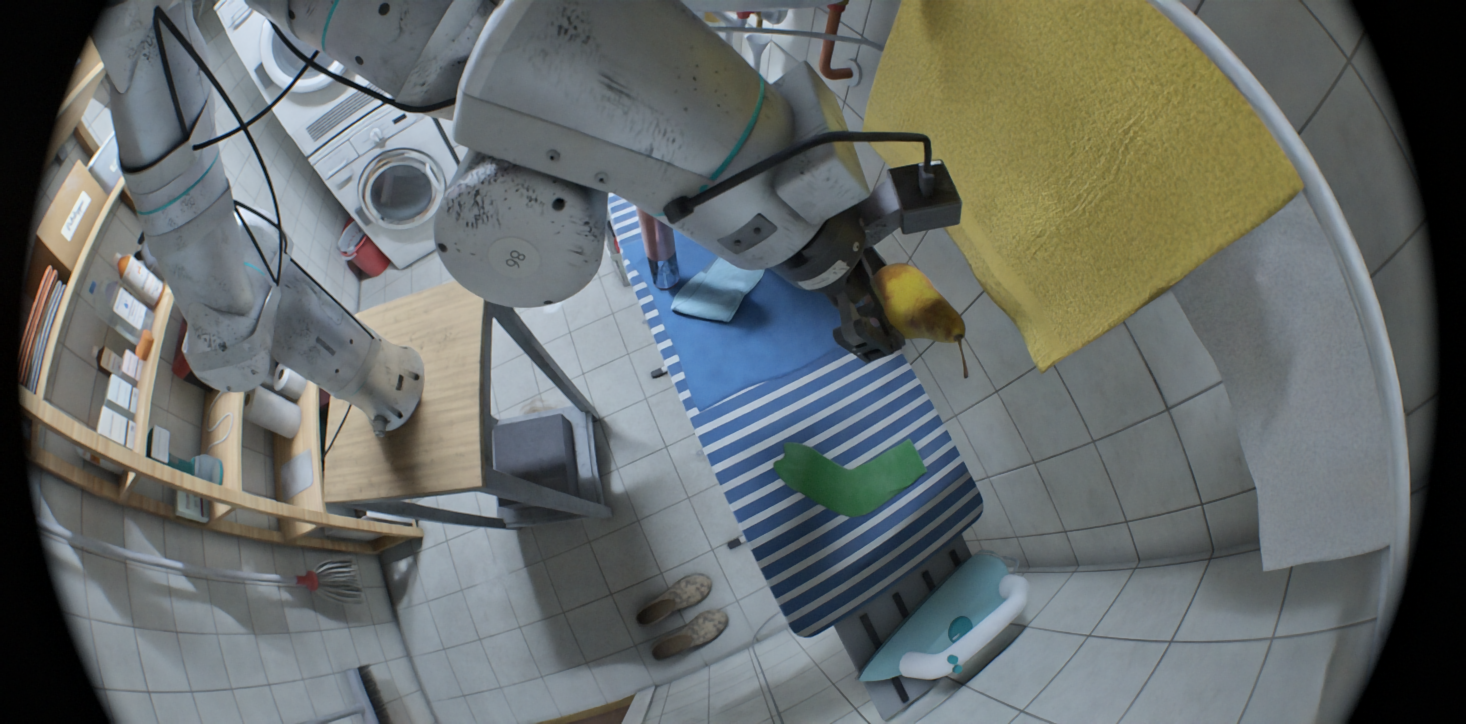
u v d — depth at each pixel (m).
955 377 0.738
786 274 0.267
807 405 0.626
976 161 0.256
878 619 0.513
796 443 0.600
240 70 0.563
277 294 0.272
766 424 0.612
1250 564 0.151
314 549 0.839
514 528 1.253
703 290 0.691
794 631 0.495
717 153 0.166
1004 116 0.212
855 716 0.523
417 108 0.184
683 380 0.634
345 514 1.072
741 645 1.205
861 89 0.644
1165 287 0.145
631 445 1.470
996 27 0.178
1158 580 0.299
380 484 0.508
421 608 1.138
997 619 0.388
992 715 0.334
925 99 0.269
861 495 0.570
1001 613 0.392
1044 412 0.538
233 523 0.495
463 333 0.624
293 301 0.312
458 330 0.626
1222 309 0.142
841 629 0.508
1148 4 0.076
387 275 1.730
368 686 0.704
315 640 0.637
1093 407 0.438
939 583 0.528
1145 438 0.353
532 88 0.121
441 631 1.115
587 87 0.127
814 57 0.711
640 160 0.159
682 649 1.168
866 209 0.257
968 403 0.724
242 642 0.346
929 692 0.477
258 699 0.288
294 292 0.311
